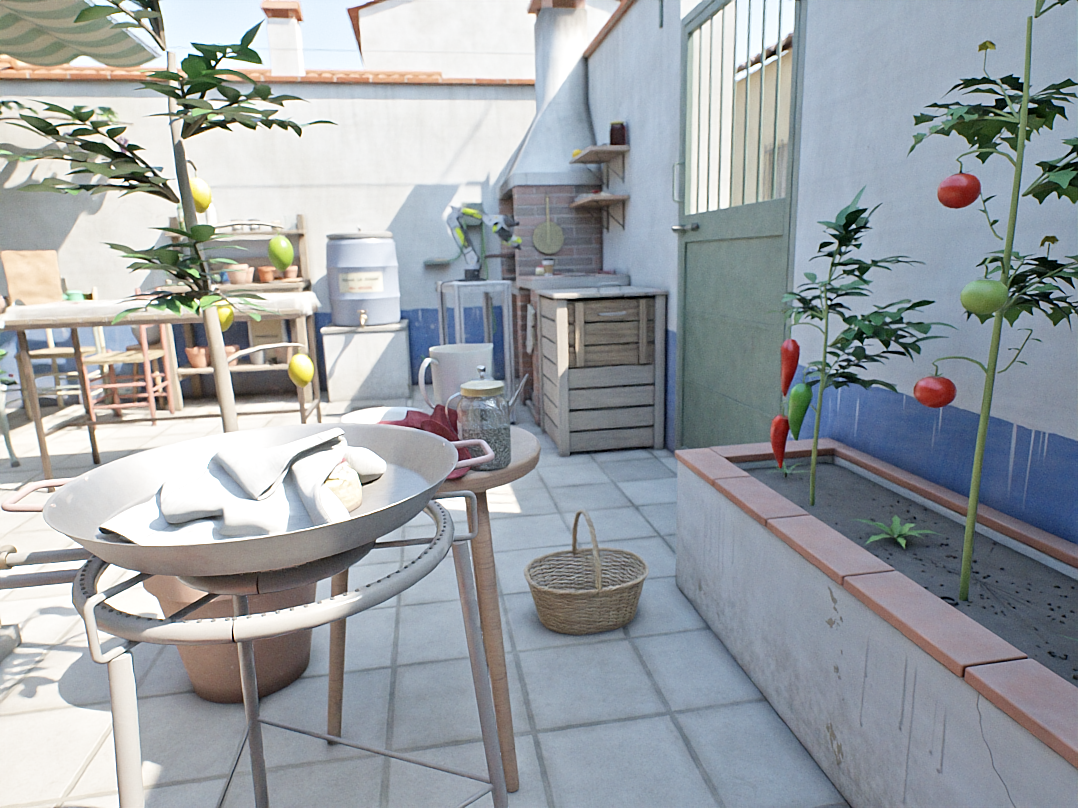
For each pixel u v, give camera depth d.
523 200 4.238
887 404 1.745
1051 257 1.264
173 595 1.398
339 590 1.316
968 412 1.483
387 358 4.799
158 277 4.934
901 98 1.624
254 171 4.897
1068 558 1.213
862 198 1.791
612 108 3.975
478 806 1.218
